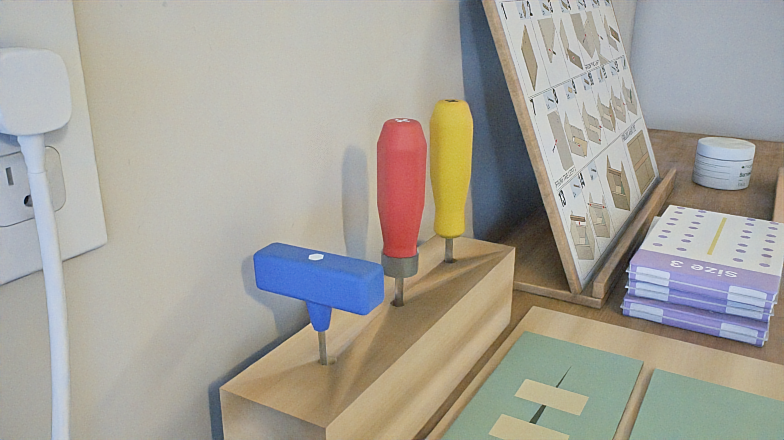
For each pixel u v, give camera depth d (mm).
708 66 1281
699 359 525
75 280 311
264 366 390
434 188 510
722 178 948
